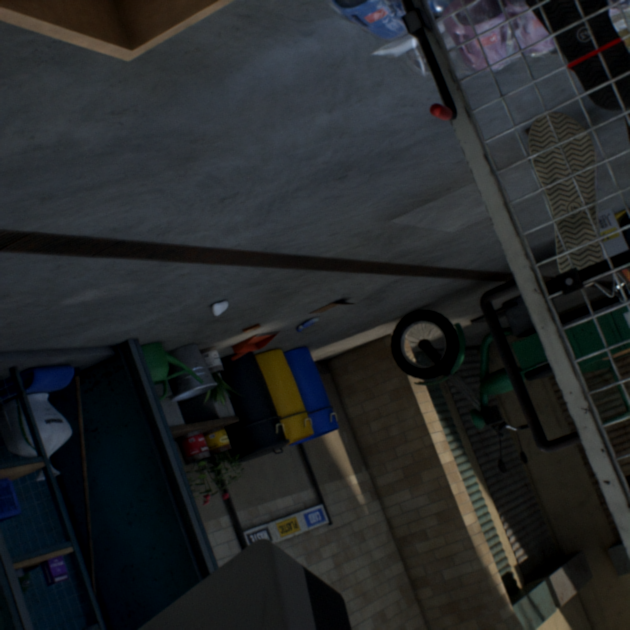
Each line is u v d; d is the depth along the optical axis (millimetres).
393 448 9573
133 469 6097
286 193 4446
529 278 1764
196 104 3252
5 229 3704
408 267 6937
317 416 8373
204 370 6808
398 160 4556
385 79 3602
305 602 78
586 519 12949
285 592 76
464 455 11652
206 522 7375
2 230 3702
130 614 6108
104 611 6159
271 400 7781
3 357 5309
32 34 2528
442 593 9408
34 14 491
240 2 2734
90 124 3122
